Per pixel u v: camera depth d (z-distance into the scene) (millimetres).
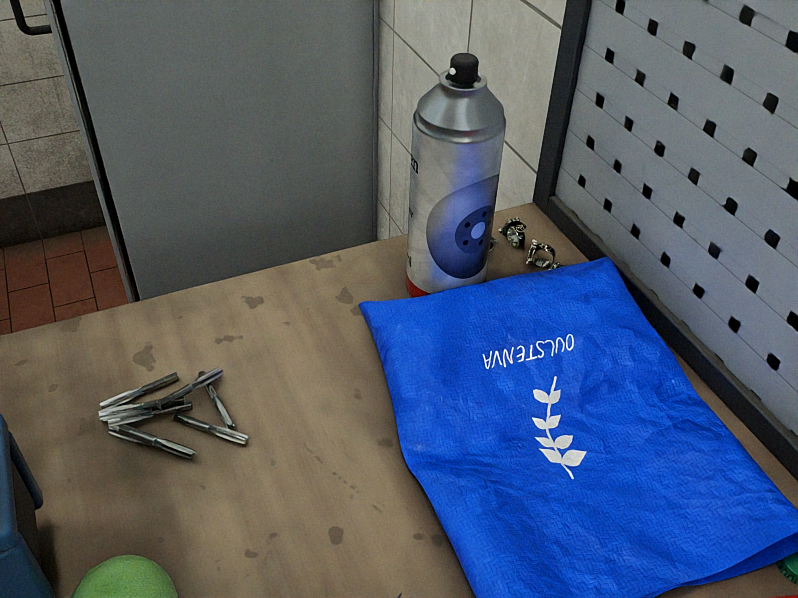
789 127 454
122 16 915
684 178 547
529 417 539
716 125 539
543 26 701
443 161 529
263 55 1019
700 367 575
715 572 453
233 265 1222
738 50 474
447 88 512
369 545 472
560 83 647
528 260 657
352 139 1162
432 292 611
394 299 635
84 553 462
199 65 992
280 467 512
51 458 512
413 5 942
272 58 1027
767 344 515
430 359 540
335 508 490
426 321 559
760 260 501
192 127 1043
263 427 535
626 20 560
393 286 646
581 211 678
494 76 806
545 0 687
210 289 638
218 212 1147
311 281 648
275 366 577
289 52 1031
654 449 520
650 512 488
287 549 468
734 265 525
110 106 978
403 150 1096
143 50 951
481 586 429
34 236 2087
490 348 556
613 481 506
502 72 789
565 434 533
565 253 685
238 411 545
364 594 449
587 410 548
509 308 580
